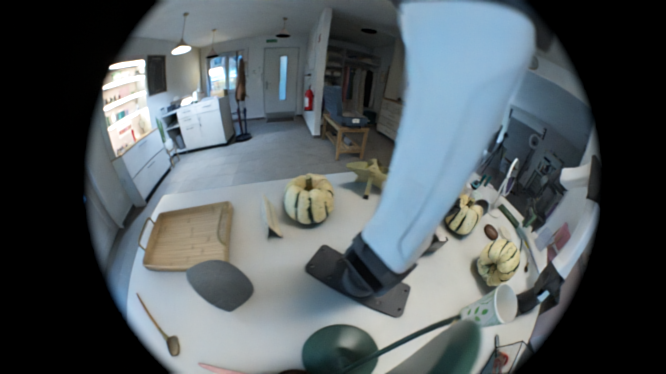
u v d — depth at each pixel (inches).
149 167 34.02
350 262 7.41
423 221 3.16
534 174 79.20
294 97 149.35
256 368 2.78
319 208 11.25
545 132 56.85
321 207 11.33
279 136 106.38
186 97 59.11
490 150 6.67
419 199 3.00
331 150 94.23
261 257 9.53
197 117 63.70
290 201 11.09
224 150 81.37
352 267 7.20
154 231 6.46
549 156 59.70
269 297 7.24
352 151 84.25
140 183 26.76
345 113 82.99
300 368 3.61
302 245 11.12
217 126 74.64
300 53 118.52
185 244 7.78
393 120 111.01
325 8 50.98
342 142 90.65
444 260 10.62
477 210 11.34
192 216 10.29
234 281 5.37
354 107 161.29
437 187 2.60
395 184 3.60
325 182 12.45
